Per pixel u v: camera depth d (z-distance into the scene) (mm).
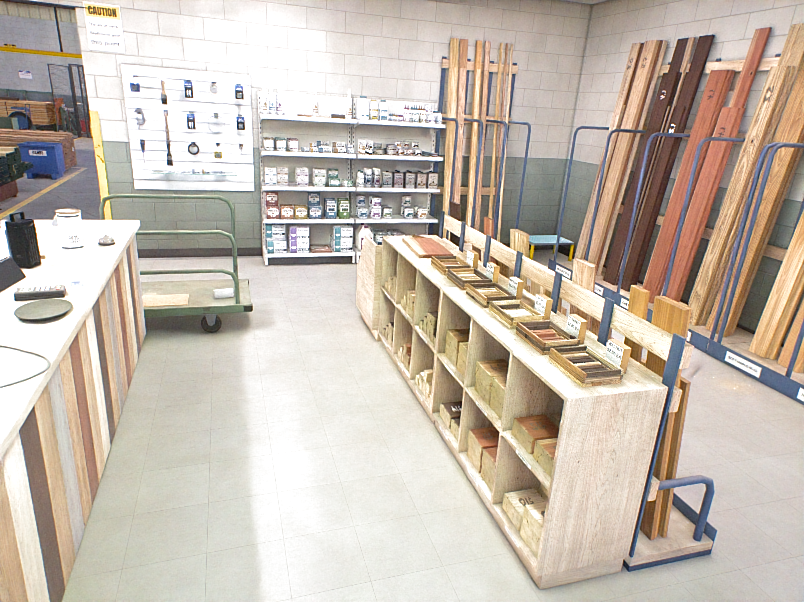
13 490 1538
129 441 2944
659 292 5435
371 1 5920
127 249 3426
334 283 5658
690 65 5232
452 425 2999
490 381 2531
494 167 6758
